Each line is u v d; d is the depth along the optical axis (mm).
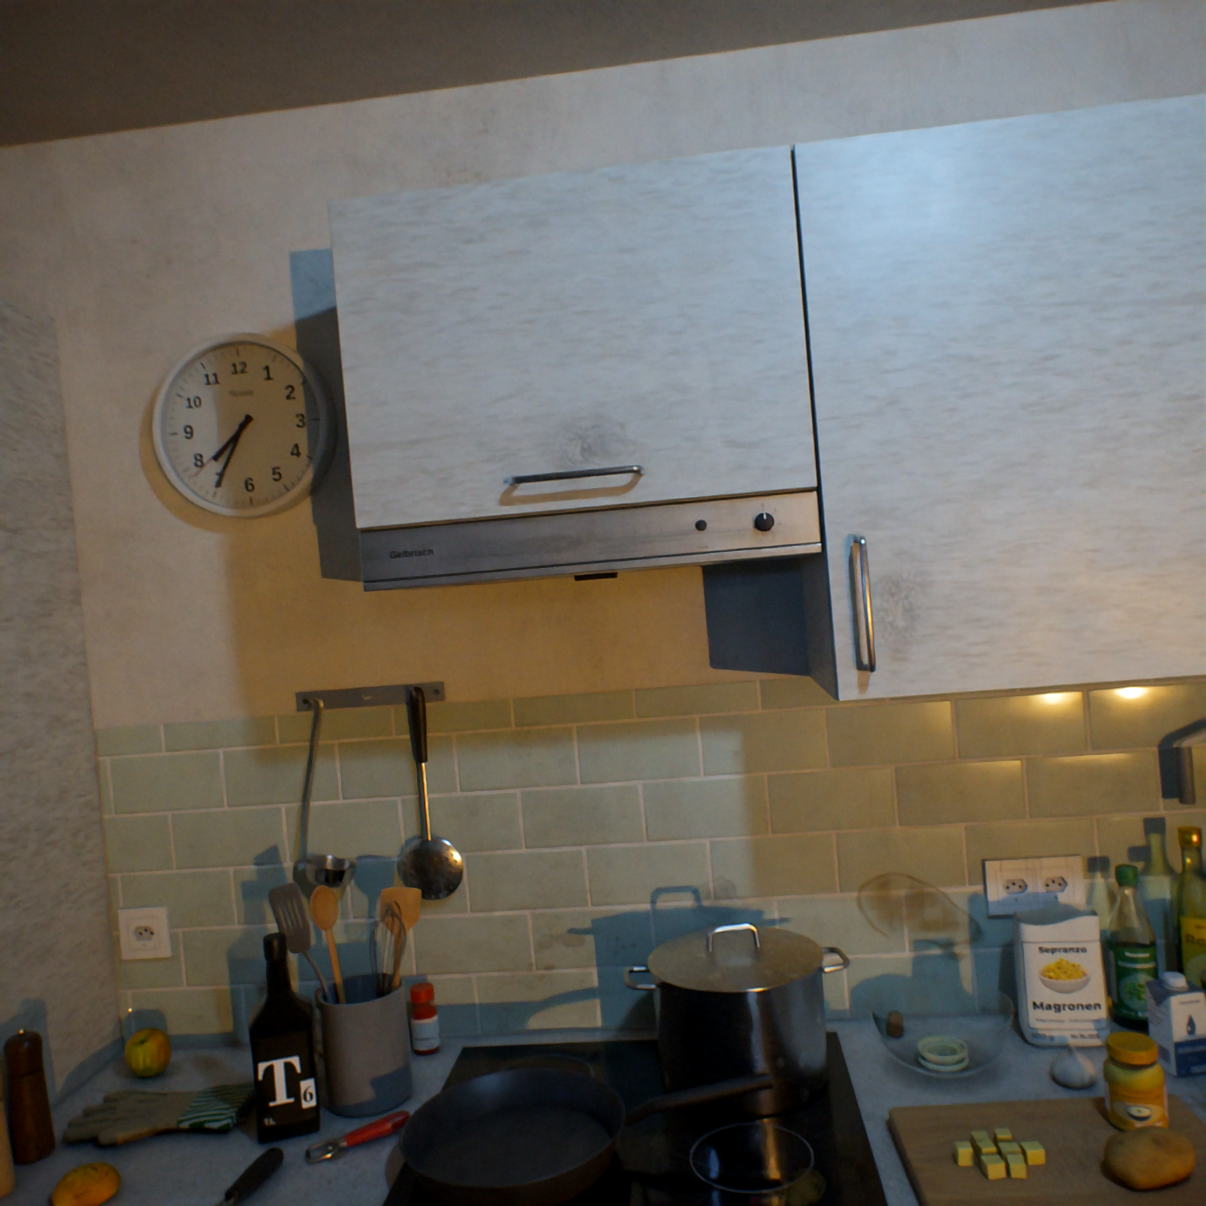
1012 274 1256
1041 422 1257
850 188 1272
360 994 1566
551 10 1469
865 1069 1471
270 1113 1402
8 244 1746
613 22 1513
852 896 1635
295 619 1714
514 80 1658
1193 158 1233
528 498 1319
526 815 1681
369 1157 1347
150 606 1737
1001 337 1259
